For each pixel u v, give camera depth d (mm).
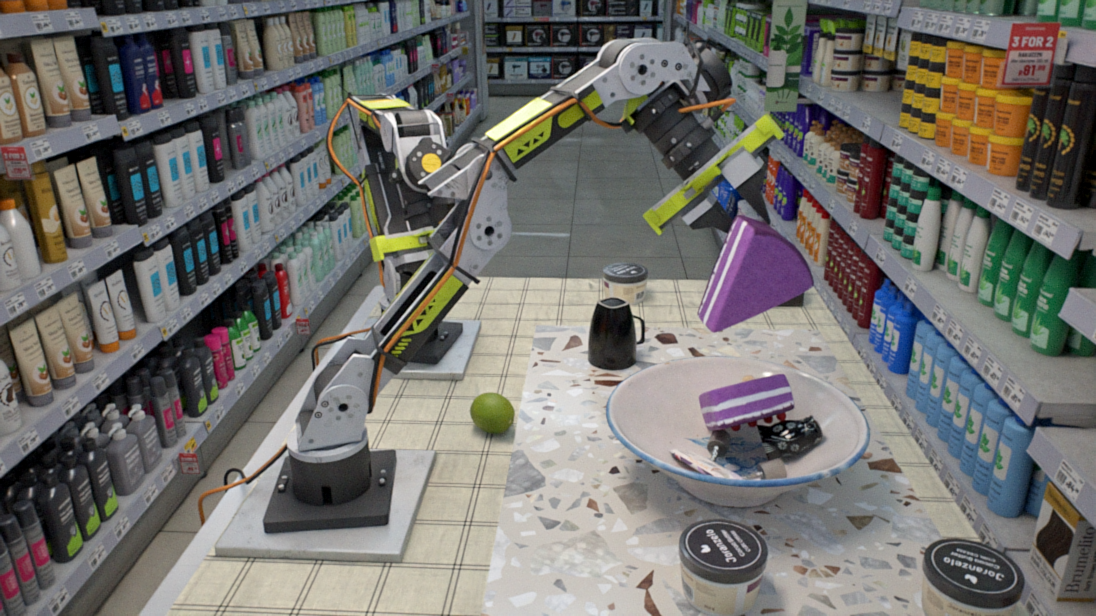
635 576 901
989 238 1661
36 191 1898
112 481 2174
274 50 3279
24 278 1862
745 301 977
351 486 980
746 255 947
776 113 3372
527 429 1192
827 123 2945
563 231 4888
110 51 2153
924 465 1096
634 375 1136
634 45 917
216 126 2755
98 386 2081
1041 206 1334
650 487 1055
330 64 3845
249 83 2967
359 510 969
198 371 2489
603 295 1678
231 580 904
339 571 915
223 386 2675
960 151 1689
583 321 1555
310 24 3693
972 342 1544
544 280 1762
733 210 4169
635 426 1072
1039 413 1321
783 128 3264
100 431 2211
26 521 1752
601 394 1287
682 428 1125
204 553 951
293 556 932
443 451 1141
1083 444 1270
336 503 978
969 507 1546
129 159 2251
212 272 2769
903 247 1957
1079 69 1254
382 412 1244
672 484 1061
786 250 958
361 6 4470
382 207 1374
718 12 5074
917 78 1883
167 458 2299
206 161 2751
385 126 1208
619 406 1077
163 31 2545
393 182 1213
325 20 3868
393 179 1203
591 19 9774
